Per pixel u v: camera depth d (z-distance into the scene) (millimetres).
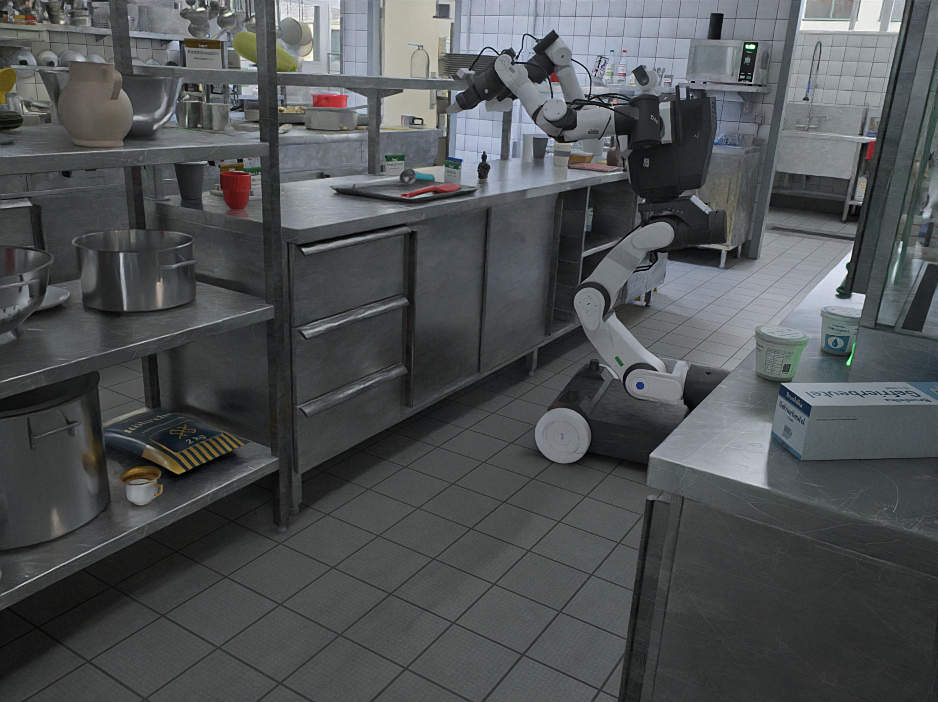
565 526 2463
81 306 2007
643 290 4621
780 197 9615
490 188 3035
